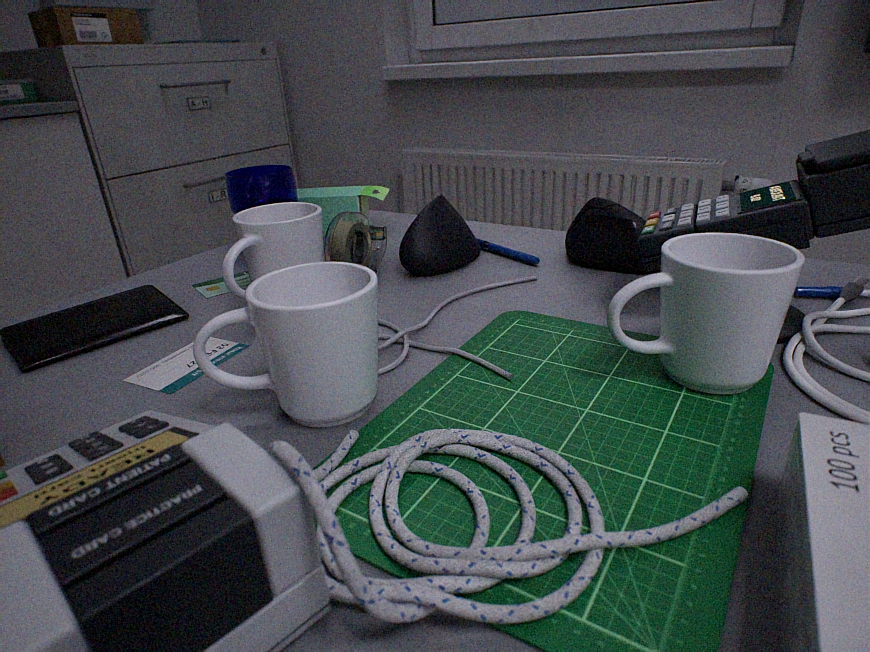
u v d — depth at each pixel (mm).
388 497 299
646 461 326
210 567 196
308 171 2325
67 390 441
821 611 185
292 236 521
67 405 421
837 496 230
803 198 410
